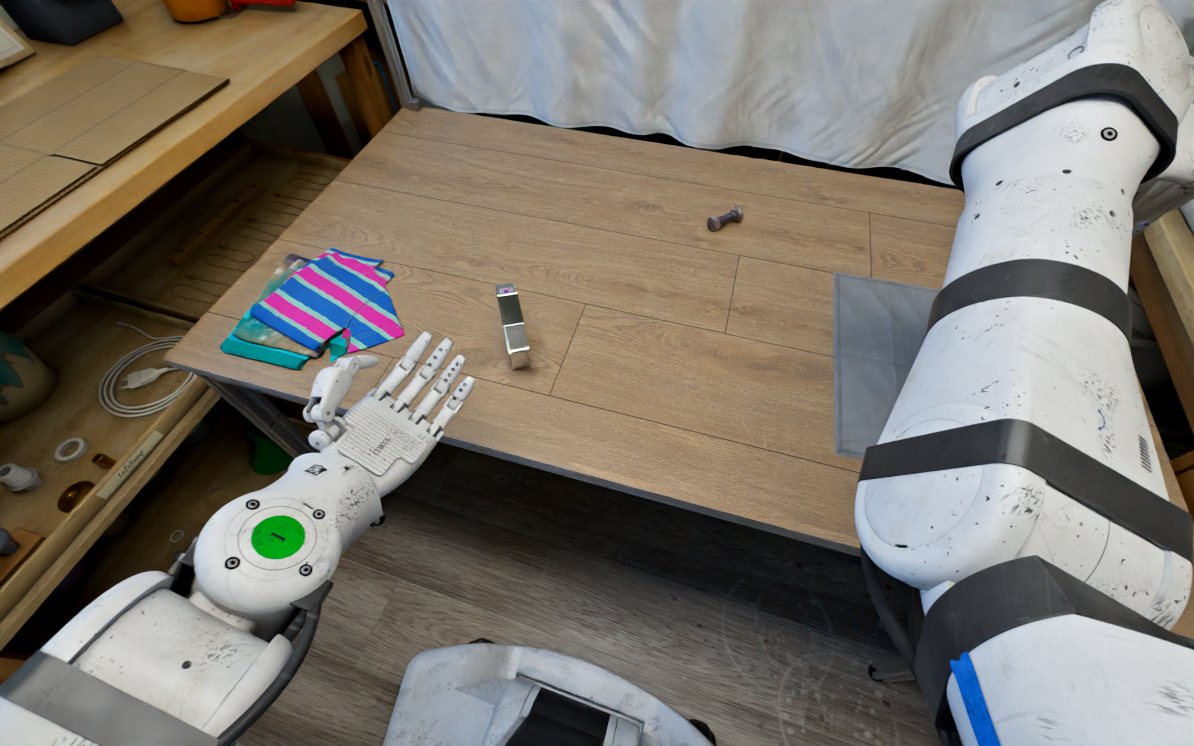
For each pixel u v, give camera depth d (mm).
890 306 748
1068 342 231
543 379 680
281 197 1260
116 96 818
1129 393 228
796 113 917
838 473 601
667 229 851
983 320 255
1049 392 217
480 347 712
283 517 318
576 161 964
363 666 1128
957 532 202
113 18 982
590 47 910
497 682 821
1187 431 1124
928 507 221
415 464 449
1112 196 268
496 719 689
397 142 1005
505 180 932
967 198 330
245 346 700
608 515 1319
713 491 589
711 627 1168
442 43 966
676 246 827
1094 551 196
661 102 967
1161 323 754
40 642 1043
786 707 1080
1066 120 288
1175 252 722
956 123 364
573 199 899
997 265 267
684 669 1121
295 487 338
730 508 577
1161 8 304
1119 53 283
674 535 1288
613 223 861
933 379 262
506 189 916
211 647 269
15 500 817
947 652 187
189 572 320
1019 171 293
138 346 995
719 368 688
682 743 754
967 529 199
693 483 595
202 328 735
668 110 978
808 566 1243
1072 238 257
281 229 1191
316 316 715
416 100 1061
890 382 673
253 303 762
